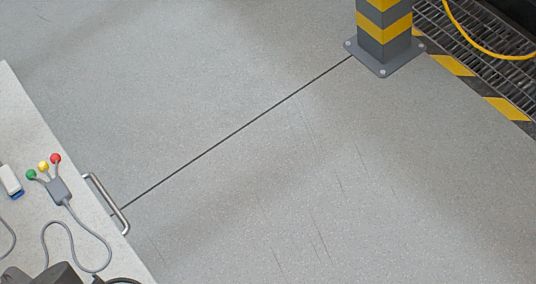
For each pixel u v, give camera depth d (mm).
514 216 1935
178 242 2036
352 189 2062
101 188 1244
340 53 2373
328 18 2477
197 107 2319
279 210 2054
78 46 2571
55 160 1143
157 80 2413
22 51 2603
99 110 2371
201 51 2464
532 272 1830
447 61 2294
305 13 2506
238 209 2074
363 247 1949
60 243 1060
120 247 1042
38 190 1124
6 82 1280
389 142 2139
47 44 2604
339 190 2066
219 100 2324
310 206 2048
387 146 2132
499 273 1844
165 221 2083
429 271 1879
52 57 2558
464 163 2060
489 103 2173
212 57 2440
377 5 2118
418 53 2322
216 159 2188
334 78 2313
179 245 2030
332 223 2006
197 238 2036
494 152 2067
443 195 2008
